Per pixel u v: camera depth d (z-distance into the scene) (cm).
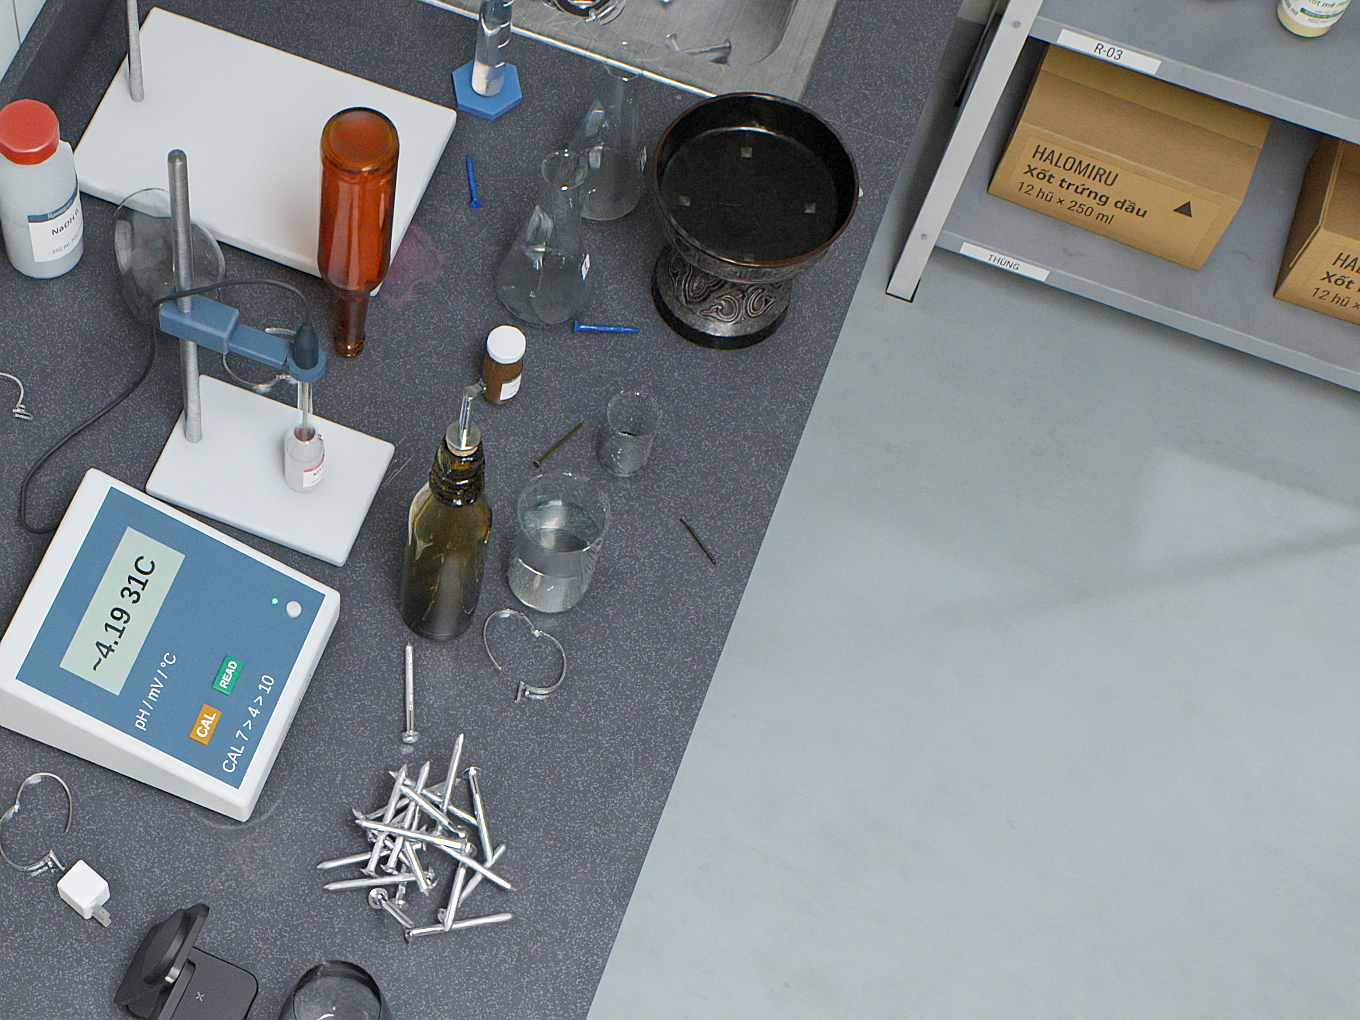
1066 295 284.4
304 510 166.1
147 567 157.4
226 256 175.8
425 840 153.5
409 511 167.6
